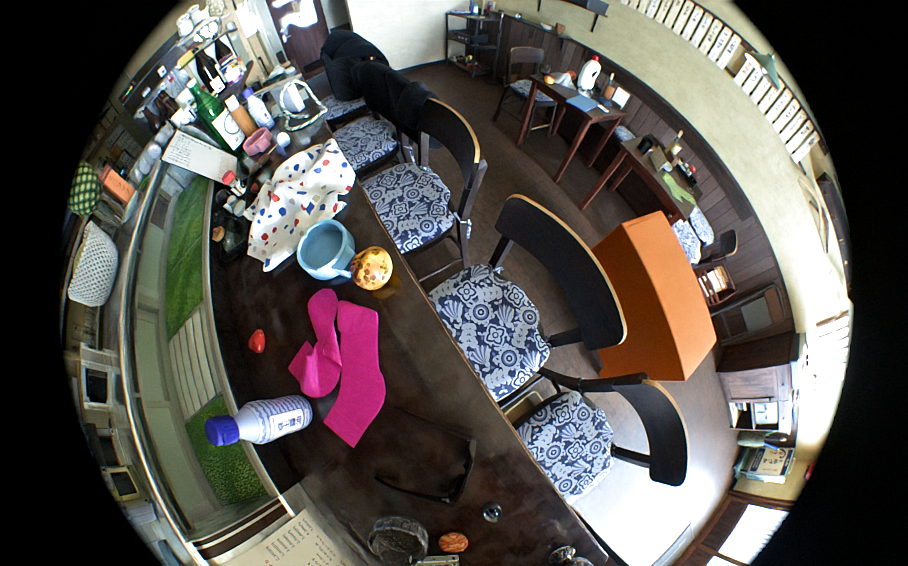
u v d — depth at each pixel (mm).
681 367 631
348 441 327
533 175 1706
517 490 311
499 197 1619
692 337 662
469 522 289
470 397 361
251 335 371
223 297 368
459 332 676
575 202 1646
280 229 439
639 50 791
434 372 371
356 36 681
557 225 464
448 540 263
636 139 998
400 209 792
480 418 351
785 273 504
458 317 688
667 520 823
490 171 1696
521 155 1773
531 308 708
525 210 492
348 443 326
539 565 245
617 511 949
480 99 2051
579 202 1649
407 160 1047
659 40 572
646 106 1137
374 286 366
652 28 528
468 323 683
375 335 383
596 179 1749
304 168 466
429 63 2304
